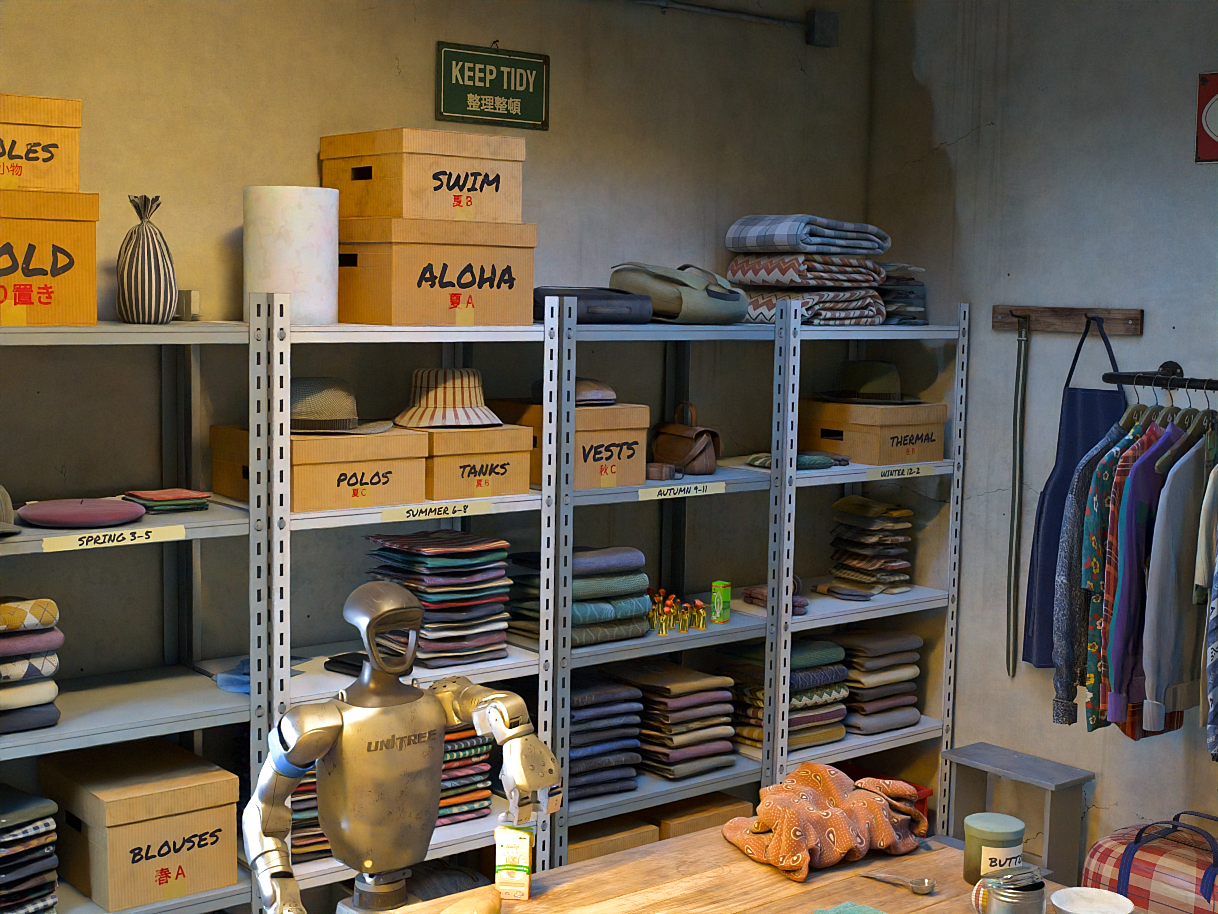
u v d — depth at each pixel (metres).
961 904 2.548
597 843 4.148
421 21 4.116
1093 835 4.653
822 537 5.210
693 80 4.702
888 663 4.851
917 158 5.039
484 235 3.768
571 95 4.433
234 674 3.632
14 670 3.185
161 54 3.694
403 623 2.751
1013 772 4.576
